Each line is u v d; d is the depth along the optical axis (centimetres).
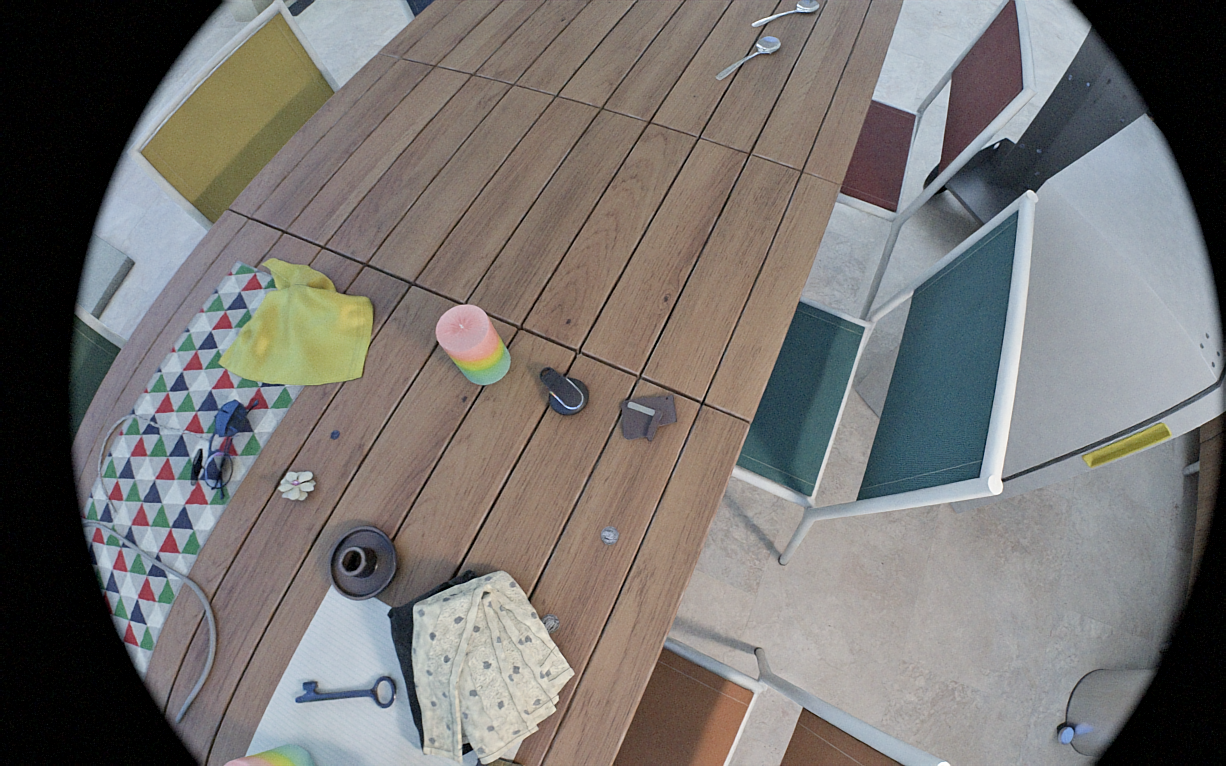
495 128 87.1
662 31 97.8
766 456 96.2
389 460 64.5
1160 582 125.4
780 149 84.8
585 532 61.1
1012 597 126.3
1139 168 72.0
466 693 49.1
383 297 73.9
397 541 60.7
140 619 55.7
